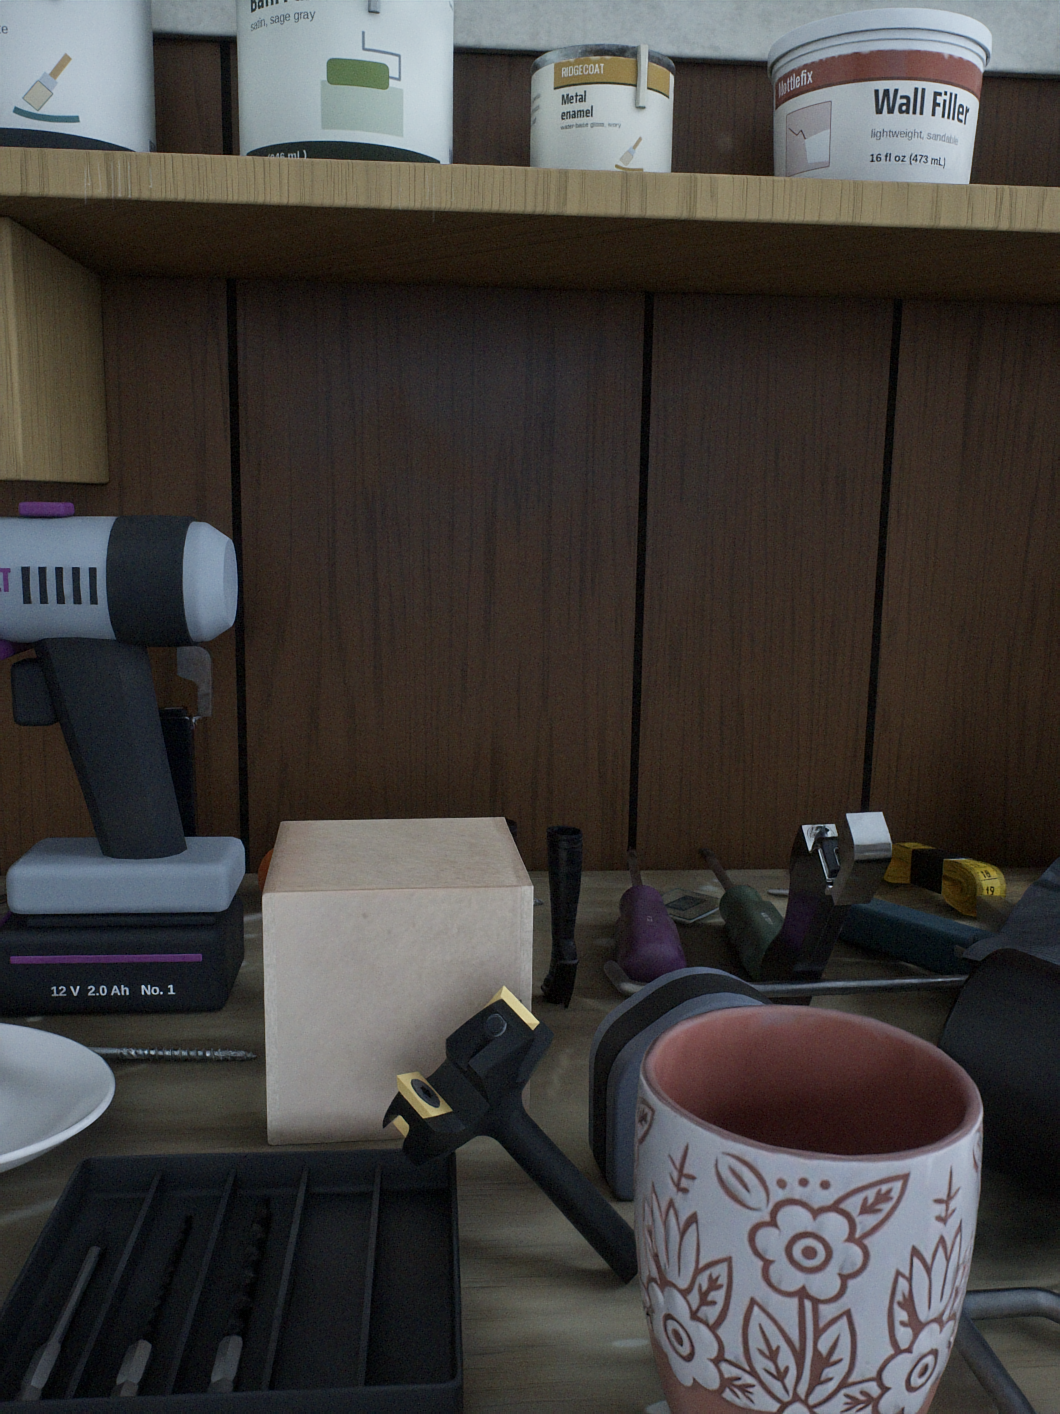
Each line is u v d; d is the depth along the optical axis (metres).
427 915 0.443
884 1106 0.326
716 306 0.750
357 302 0.733
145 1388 0.323
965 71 0.592
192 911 0.559
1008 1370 0.341
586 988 0.600
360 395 0.742
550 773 0.793
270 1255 0.380
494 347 0.743
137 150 0.598
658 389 0.756
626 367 0.752
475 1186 0.427
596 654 0.781
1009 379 0.772
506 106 0.720
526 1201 0.418
